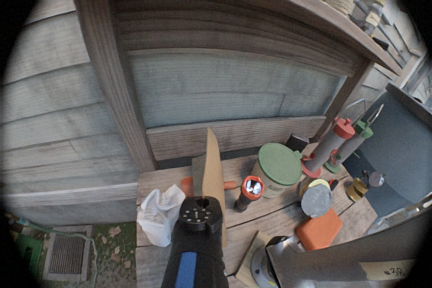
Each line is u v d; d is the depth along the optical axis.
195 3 0.205
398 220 1.168
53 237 0.696
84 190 0.558
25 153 0.320
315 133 0.687
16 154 0.303
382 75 0.611
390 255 0.061
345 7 0.172
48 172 0.421
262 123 0.501
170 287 0.078
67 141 0.374
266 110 0.556
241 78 0.425
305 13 0.156
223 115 0.512
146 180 0.430
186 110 0.454
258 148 0.742
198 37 0.252
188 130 0.426
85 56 0.240
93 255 0.754
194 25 0.233
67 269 0.605
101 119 0.371
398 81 0.580
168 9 0.200
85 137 0.394
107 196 0.643
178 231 0.151
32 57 0.180
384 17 0.313
